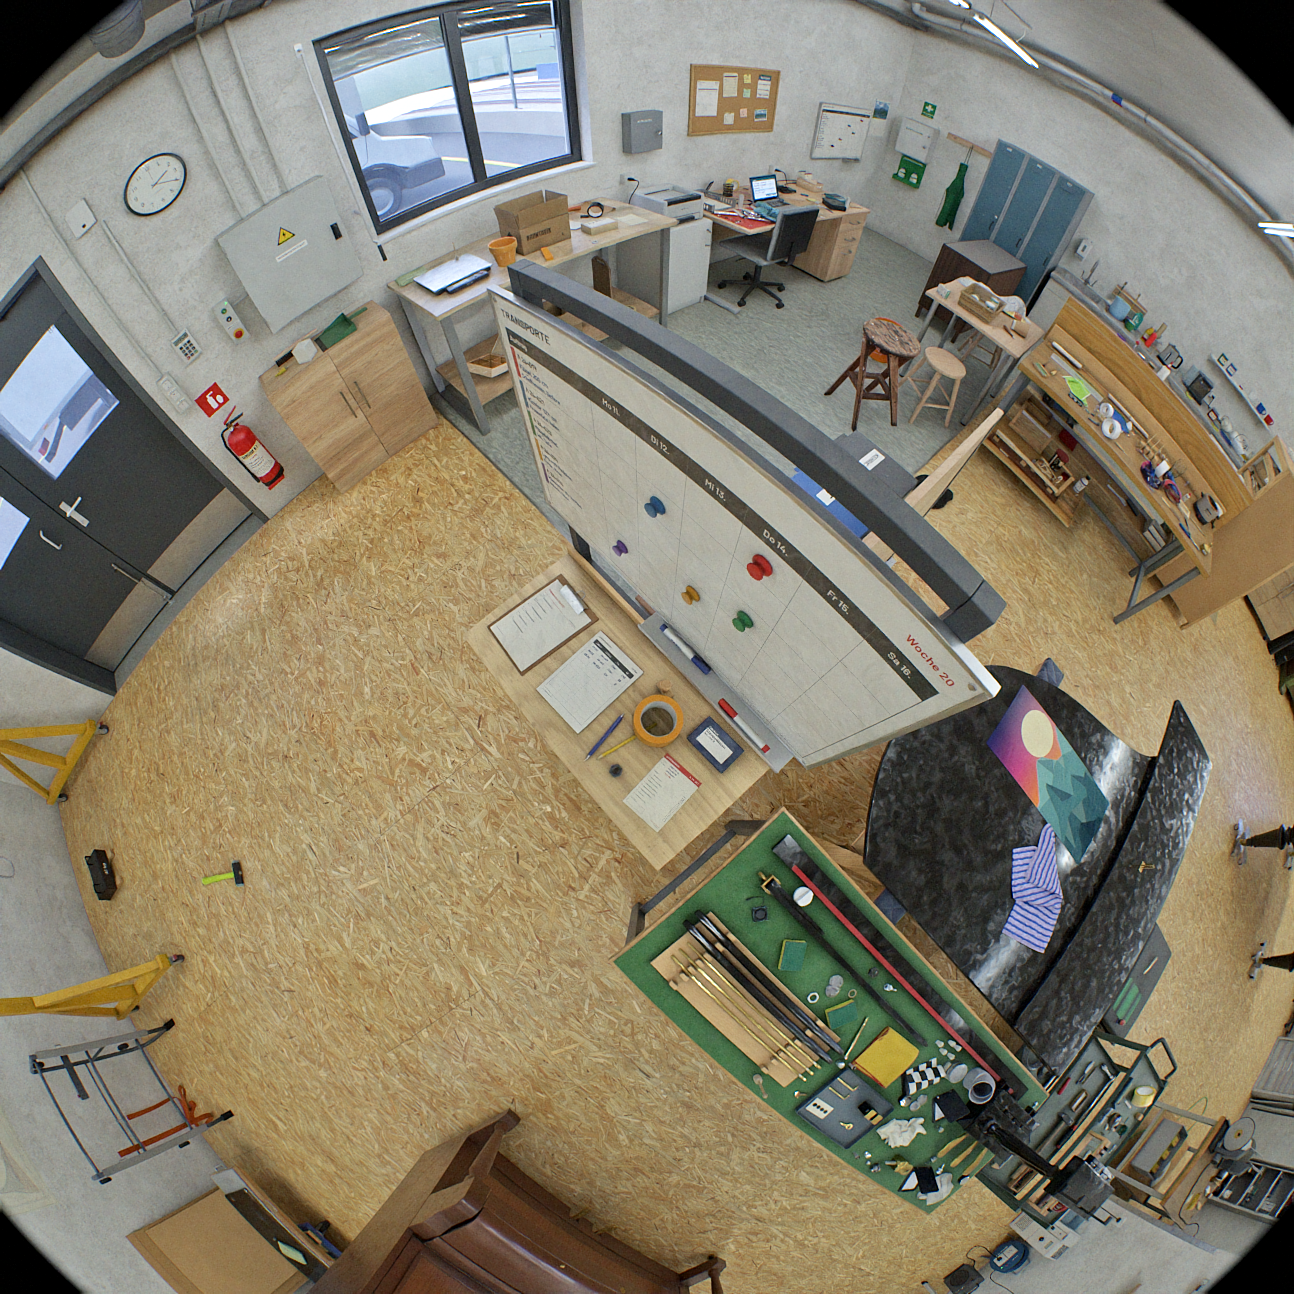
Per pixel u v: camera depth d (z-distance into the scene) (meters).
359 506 2.454
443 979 1.709
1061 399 1.694
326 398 1.937
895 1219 1.167
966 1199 1.143
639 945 1.095
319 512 2.456
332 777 1.980
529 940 1.777
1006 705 1.280
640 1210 1.309
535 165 1.817
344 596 2.271
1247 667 2.090
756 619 0.664
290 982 1.647
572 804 1.957
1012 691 1.293
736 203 2.428
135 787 1.911
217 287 1.198
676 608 0.894
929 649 0.405
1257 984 1.133
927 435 2.610
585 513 0.933
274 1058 1.486
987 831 1.163
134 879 1.725
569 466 0.824
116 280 0.732
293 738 2.035
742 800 1.956
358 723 2.062
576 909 1.822
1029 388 2.888
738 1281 1.074
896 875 1.139
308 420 1.950
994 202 2.228
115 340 0.936
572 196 2.074
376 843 1.891
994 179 2.028
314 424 1.996
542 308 0.572
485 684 2.119
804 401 2.665
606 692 1.137
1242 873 1.556
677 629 0.972
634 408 0.528
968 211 2.736
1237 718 1.956
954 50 1.160
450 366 2.519
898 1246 1.068
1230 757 1.866
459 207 1.738
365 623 2.220
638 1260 1.091
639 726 1.060
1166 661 2.121
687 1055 1.612
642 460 0.606
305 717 2.069
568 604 1.210
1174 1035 1.257
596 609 1.209
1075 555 2.355
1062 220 1.854
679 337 0.432
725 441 0.444
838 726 0.670
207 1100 1.292
